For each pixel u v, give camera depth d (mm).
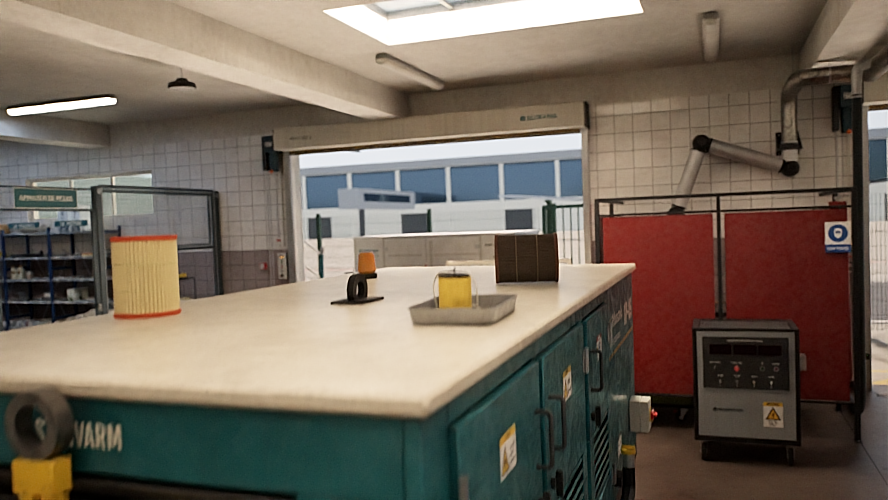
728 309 6179
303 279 10006
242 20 5696
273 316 2145
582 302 2347
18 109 8920
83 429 1336
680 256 6289
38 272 11426
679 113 8099
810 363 5986
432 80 8063
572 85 8482
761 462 5484
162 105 9336
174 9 5203
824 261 5914
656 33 6587
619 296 3408
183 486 1316
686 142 8089
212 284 10326
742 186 7917
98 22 4554
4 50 6332
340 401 1129
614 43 6907
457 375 1227
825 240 5885
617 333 3311
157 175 10557
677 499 4832
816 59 6412
